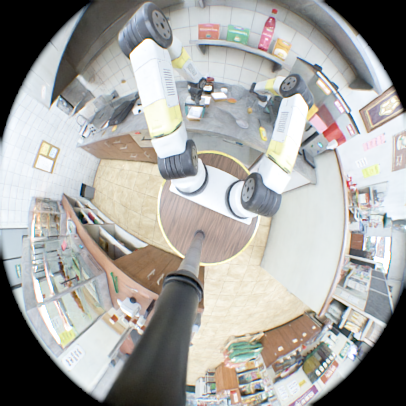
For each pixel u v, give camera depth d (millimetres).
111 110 625
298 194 852
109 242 827
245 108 625
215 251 487
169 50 74
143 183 1447
